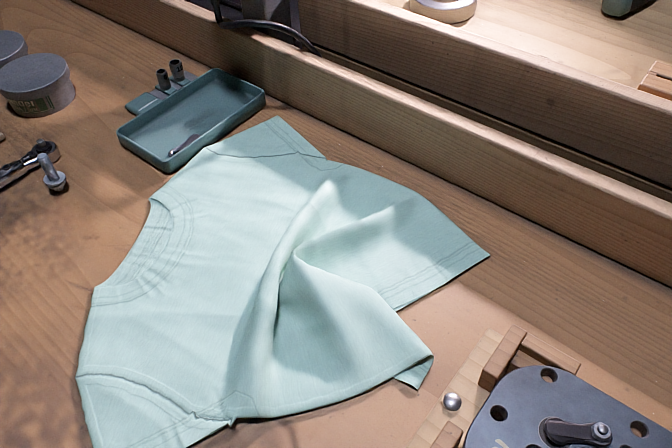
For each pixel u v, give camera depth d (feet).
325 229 1.710
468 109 1.900
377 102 1.827
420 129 1.779
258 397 1.329
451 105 1.934
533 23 2.229
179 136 2.032
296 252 1.534
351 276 1.592
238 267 1.626
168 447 1.292
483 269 1.611
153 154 1.887
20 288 1.621
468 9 2.224
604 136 1.642
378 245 1.657
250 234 1.708
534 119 1.758
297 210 1.765
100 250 1.705
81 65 2.377
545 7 2.308
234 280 1.596
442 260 1.617
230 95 2.185
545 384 1.236
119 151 2.004
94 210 1.816
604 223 1.552
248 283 1.587
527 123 1.783
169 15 2.283
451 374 1.403
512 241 1.675
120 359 1.444
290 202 1.790
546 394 1.221
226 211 1.774
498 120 1.850
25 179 1.924
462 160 1.746
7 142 2.057
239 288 1.577
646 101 1.514
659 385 1.366
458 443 1.207
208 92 2.203
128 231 1.752
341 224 1.722
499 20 2.253
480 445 1.154
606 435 1.129
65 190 1.882
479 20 2.258
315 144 1.993
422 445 1.242
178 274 1.617
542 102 1.703
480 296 1.551
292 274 1.489
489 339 1.408
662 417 1.314
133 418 1.340
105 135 2.065
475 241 1.680
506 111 1.806
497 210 1.758
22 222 1.792
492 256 1.641
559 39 2.147
